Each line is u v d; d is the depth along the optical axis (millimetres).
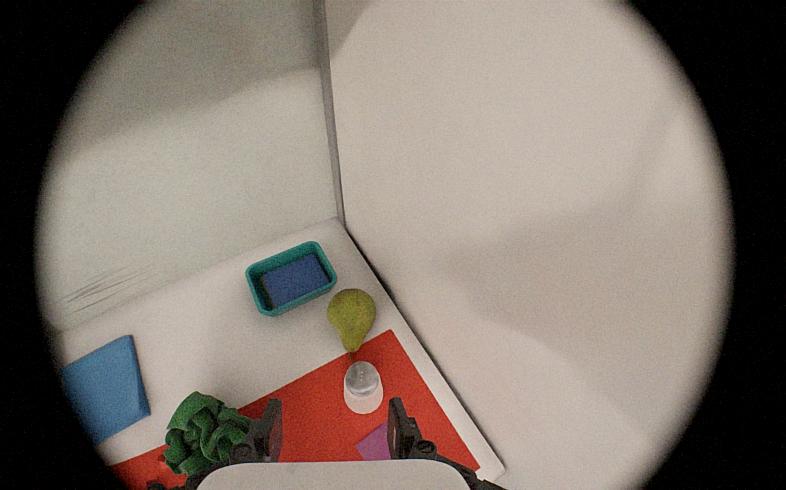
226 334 487
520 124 175
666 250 128
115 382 415
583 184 156
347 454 394
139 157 362
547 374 246
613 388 186
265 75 377
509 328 270
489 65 176
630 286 152
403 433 149
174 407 414
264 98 399
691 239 116
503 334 282
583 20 118
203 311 508
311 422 416
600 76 124
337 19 310
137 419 391
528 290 228
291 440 400
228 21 309
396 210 382
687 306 127
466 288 309
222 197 476
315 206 600
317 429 411
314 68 404
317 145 500
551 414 261
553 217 182
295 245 598
